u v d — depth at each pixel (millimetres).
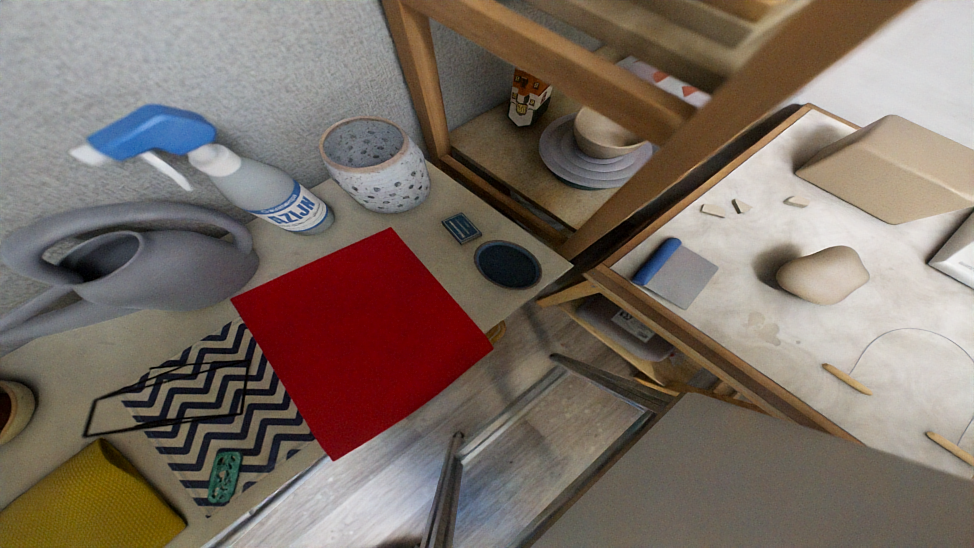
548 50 227
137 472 335
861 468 211
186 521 321
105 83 247
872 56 535
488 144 560
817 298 438
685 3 196
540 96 491
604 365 1163
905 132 469
